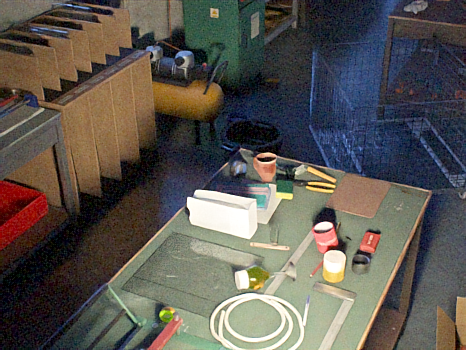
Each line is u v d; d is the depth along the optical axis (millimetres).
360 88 5838
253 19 5617
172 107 4950
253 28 5658
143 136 4819
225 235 2705
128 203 4397
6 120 3631
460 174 4355
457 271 3748
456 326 3113
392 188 2971
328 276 2442
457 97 5132
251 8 5534
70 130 4159
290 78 6052
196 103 4841
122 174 4572
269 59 6444
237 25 5416
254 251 2613
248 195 2901
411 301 3551
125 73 4321
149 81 4550
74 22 4214
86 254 3950
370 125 4986
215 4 5415
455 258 3845
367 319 2284
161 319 2287
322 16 7477
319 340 2207
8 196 4129
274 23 6834
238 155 3248
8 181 4326
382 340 3128
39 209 3983
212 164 4797
